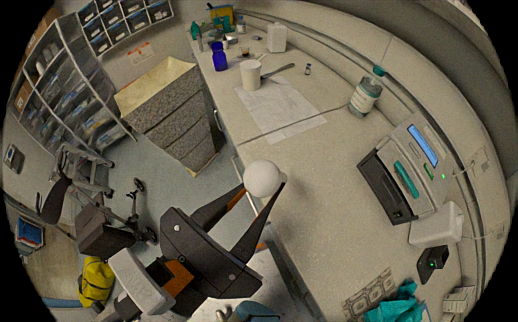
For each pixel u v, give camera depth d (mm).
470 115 117
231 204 170
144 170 1365
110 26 619
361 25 331
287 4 560
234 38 792
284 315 289
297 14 557
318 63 645
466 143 152
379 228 279
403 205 233
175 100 707
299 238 287
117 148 1531
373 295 196
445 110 203
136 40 955
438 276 152
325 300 213
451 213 137
